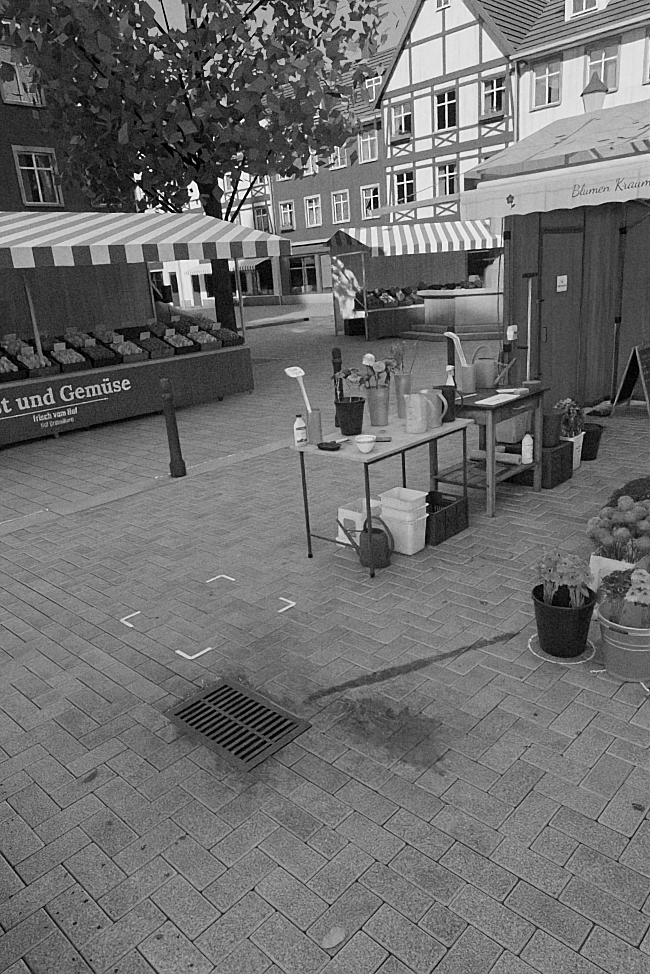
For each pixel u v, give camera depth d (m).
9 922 2.012
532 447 5.190
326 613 3.662
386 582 3.968
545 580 3.058
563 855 2.086
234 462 6.836
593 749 2.518
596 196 4.497
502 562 4.114
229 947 1.883
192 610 3.815
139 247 7.984
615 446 6.358
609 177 4.415
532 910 1.922
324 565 4.264
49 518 5.569
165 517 5.373
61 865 2.195
